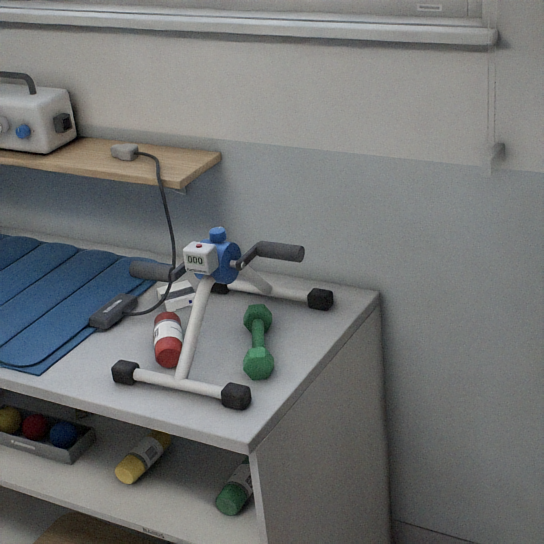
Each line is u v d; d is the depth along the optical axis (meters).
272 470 1.891
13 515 2.659
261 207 2.273
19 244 2.572
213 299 2.259
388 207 2.109
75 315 2.218
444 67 1.904
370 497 2.374
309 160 2.150
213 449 2.317
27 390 2.035
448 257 2.095
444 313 2.167
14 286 2.370
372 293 2.214
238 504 2.093
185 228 2.416
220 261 1.952
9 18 2.334
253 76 2.120
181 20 2.107
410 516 2.503
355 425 2.220
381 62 1.962
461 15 1.893
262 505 1.880
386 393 2.352
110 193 2.483
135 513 2.150
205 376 1.988
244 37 2.086
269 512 1.908
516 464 2.265
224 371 1.997
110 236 2.554
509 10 1.795
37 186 2.598
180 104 2.248
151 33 2.196
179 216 2.407
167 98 2.258
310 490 2.061
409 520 2.511
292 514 2.001
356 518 2.315
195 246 1.934
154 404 1.920
